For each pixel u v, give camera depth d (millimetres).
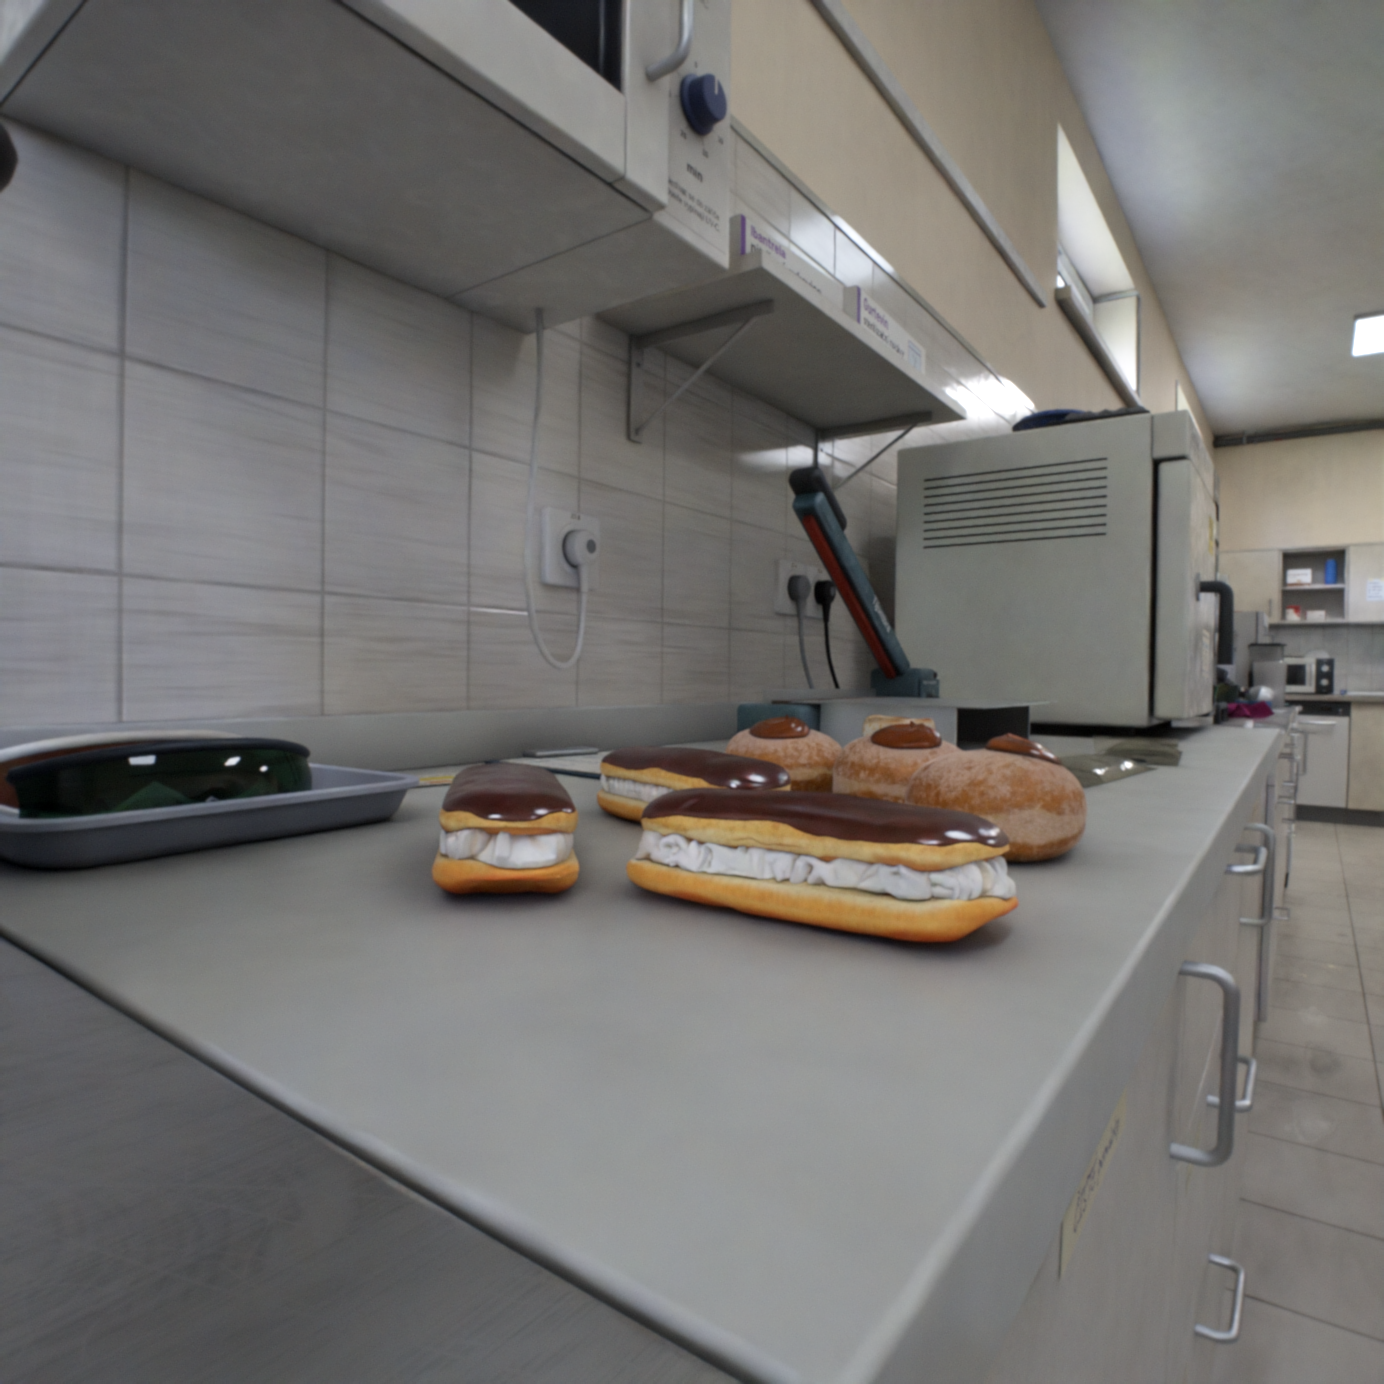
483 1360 105
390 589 752
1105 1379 399
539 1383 102
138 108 511
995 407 2130
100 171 560
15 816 468
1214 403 5887
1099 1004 227
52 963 250
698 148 686
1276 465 6498
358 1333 109
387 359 744
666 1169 149
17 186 523
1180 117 2868
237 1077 183
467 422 816
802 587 1285
